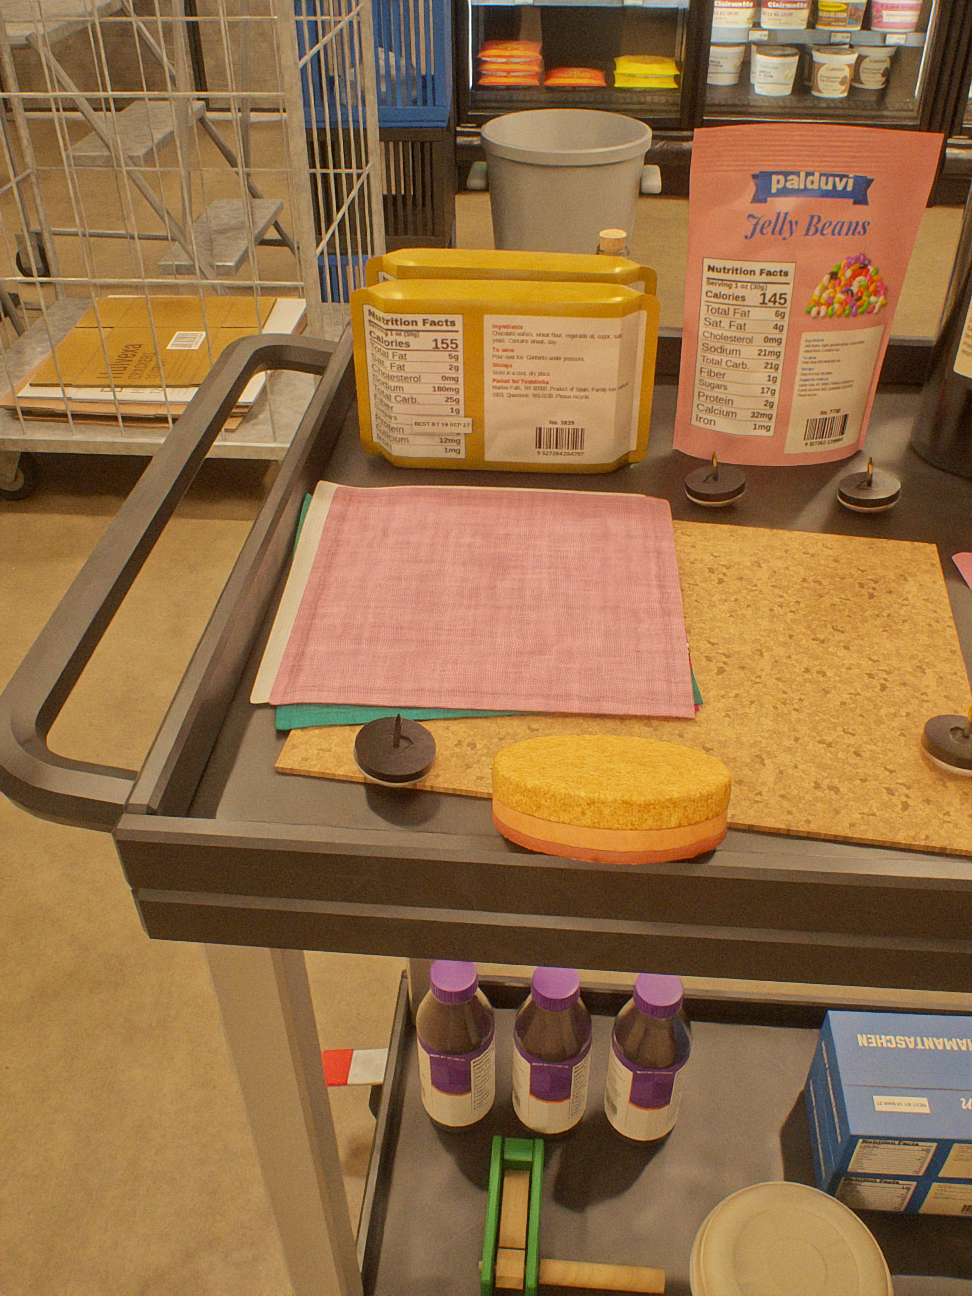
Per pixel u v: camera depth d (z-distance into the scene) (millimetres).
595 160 2481
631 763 390
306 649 501
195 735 435
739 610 527
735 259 578
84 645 472
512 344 586
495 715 468
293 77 1721
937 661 497
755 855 375
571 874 376
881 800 431
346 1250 628
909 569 553
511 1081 1089
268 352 706
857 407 627
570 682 480
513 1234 951
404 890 389
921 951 386
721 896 377
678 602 526
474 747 456
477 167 2708
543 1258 958
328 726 466
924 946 385
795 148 549
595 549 560
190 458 592
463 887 385
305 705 474
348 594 531
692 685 482
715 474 598
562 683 480
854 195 559
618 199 2583
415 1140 1042
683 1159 1026
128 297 2569
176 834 384
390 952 411
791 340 596
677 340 714
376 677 484
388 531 573
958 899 368
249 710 479
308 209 1848
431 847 379
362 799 438
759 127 544
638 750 408
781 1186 898
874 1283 836
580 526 576
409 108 2452
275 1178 554
